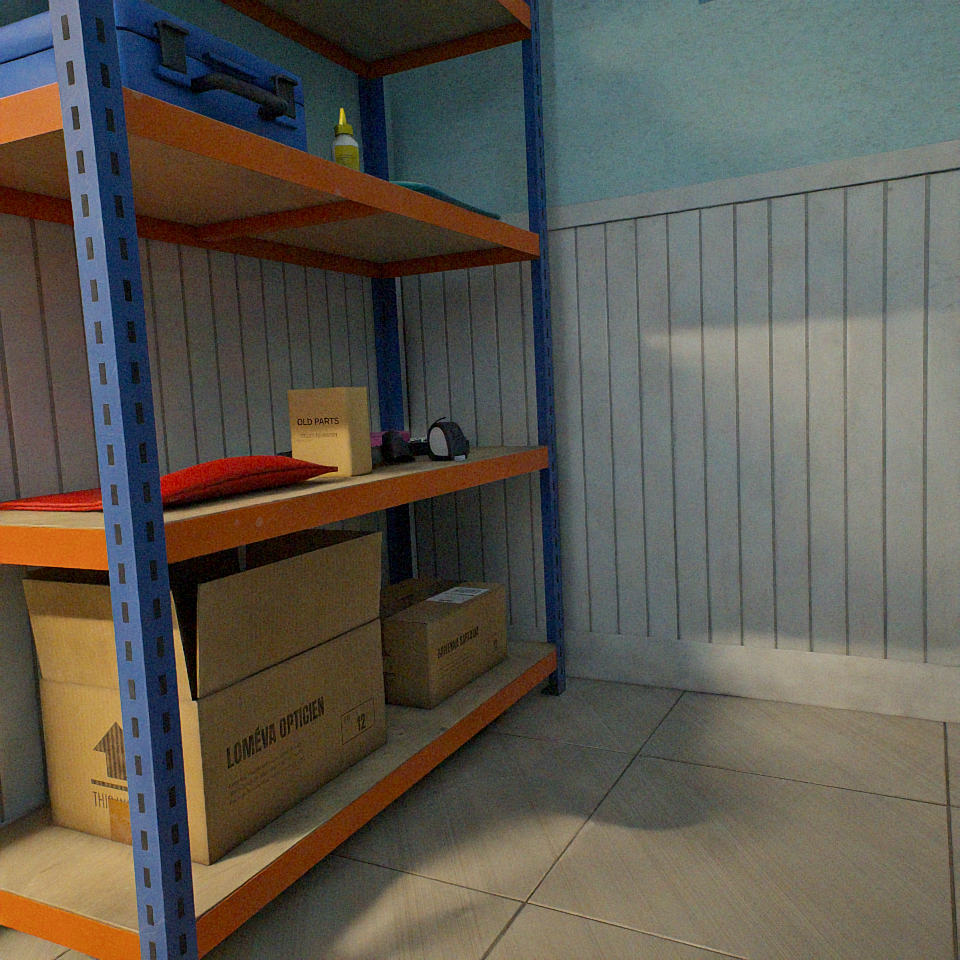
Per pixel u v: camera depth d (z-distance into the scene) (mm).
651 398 1731
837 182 1530
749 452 1656
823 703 1642
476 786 1379
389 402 1911
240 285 1509
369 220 1422
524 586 1910
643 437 1748
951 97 1447
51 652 1075
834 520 1600
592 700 1728
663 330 1705
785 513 1638
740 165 1606
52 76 928
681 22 1627
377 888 1111
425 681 1439
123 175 809
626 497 1778
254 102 1048
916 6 1456
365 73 1830
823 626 1630
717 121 1616
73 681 1068
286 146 1015
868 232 1523
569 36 1726
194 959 890
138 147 975
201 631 969
